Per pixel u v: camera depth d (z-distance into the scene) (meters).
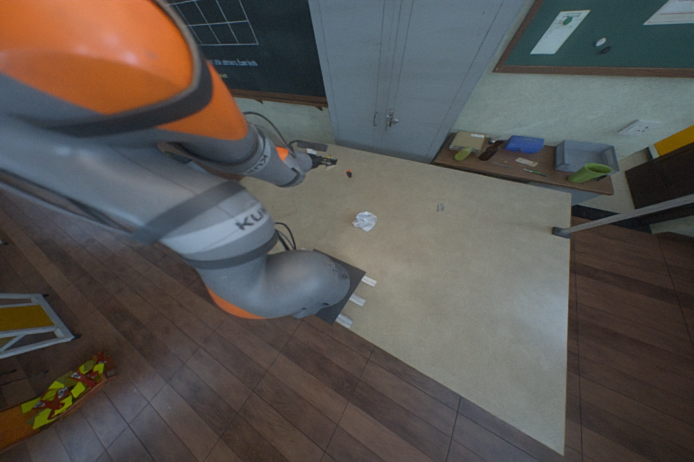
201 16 1.348
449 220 0.839
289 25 1.164
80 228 2.107
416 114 1.000
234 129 0.205
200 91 0.137
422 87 0.868
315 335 1.251
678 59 0.715
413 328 0.599
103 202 0.153
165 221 0.164
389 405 1.016
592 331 1.129
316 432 0.980
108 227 0.170
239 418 1.039
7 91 0.099
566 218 0.791
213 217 0.183
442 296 0.649
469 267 0.702
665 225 1.418
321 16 0.779
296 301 0.291
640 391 0.963
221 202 0.188
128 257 1.795
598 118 0.972
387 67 0.848
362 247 0.796
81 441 1.042
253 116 2.236
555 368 0.511
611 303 1.208
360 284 0.701
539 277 0.658
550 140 1.158
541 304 0.607
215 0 1.210
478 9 0.593
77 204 0.185
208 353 1.246
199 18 1.369
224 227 0.192
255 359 1.200
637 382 0.983
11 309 1.351
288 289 0.285
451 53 0.717
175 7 1.367
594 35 0.743
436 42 0.706
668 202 0.483
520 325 0.578
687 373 0.986
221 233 0.192
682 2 0.616
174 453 0.981
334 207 0.952
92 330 1.406
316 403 1.048
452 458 0.888
